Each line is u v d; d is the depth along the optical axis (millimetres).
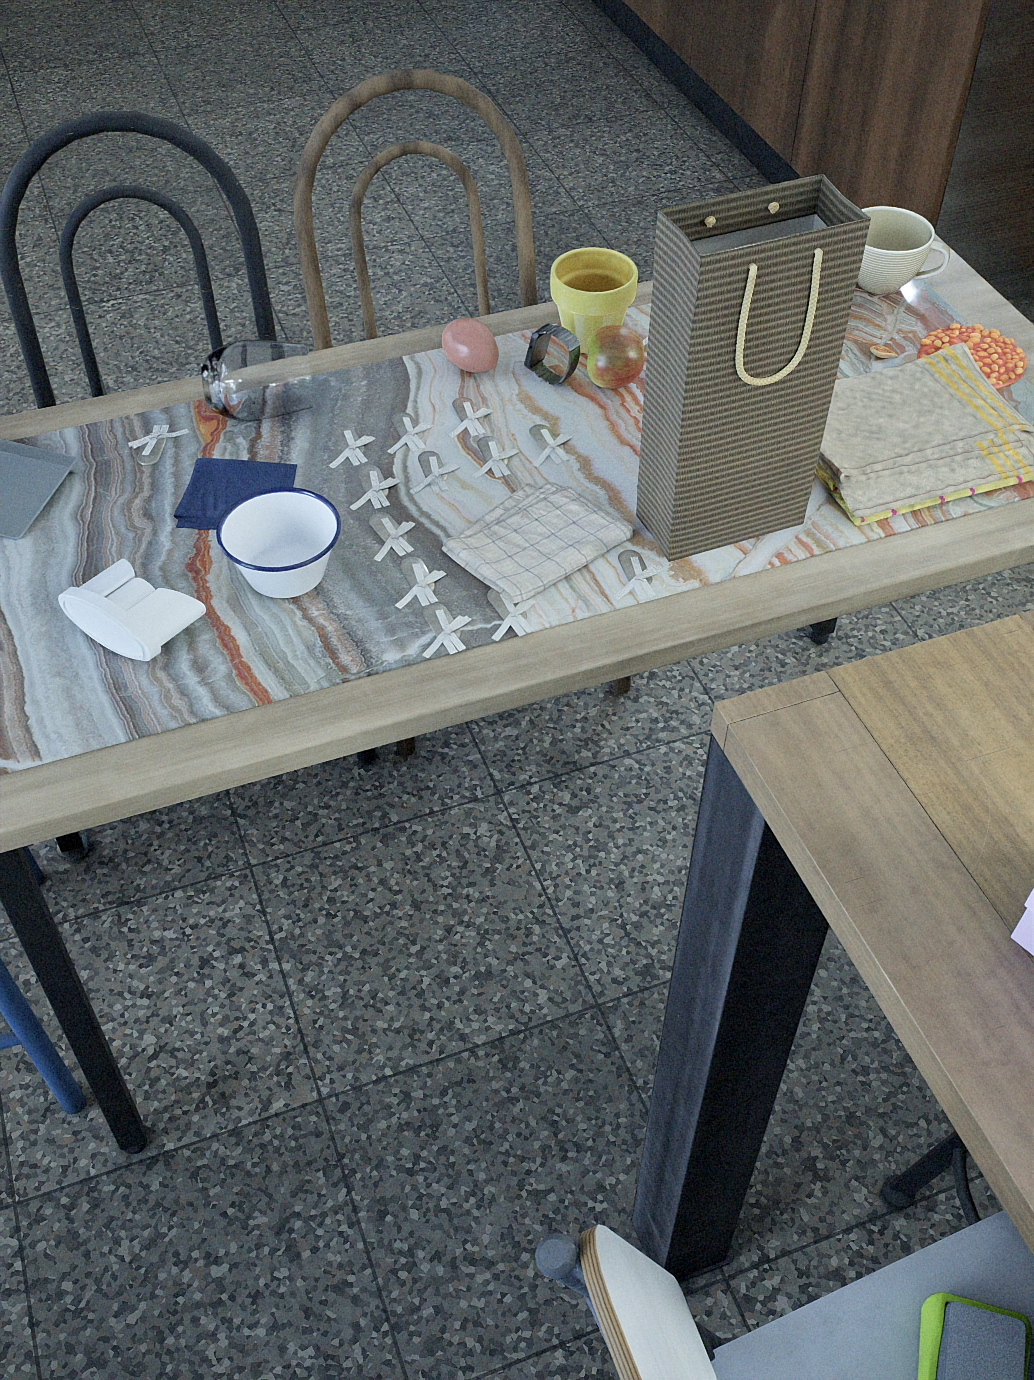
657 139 3648
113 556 1488
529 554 1480
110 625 1369
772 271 1257
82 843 2123
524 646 1407
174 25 4086
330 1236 1764
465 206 3420
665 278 1295
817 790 991
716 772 1079
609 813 2204
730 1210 1610
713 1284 1727
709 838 1133
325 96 3797
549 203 3432
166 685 1366
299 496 1463
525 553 1481
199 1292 1718
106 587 1391
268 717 1343
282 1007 1976
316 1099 1885
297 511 1472
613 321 1695
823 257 1268
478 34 4056
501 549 1485
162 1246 1754
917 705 1044
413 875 2125
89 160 3561
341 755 1348
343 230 3344
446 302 3145
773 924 1137
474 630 1418
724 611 1441
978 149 2828
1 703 1350
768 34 3314
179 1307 1706
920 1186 1762
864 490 1535
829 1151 1840
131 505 1542
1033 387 1693
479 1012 1972
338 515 1433
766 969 1192
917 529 1526
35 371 2041
